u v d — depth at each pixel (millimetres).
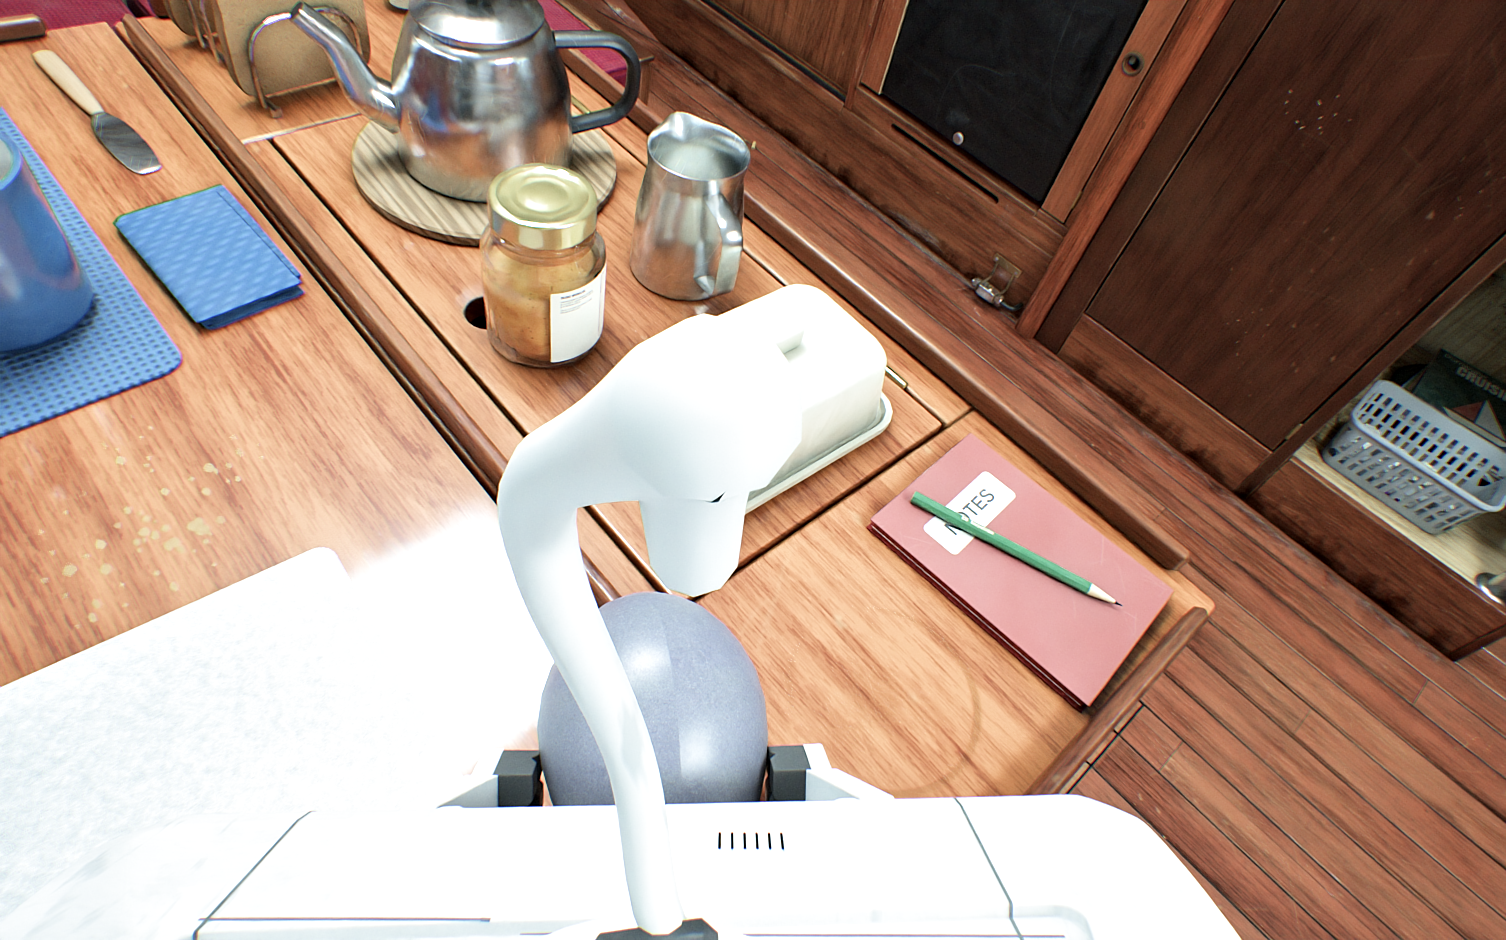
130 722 369
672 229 551
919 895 146
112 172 578
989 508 515
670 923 78
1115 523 531
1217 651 1398
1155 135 1435
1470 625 1420
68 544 416
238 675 388
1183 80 1359
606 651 62
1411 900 1199
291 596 415
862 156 1950
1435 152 1178
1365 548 1487
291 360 507
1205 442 1619
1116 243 1572
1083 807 176
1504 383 1738
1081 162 1573
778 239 645
